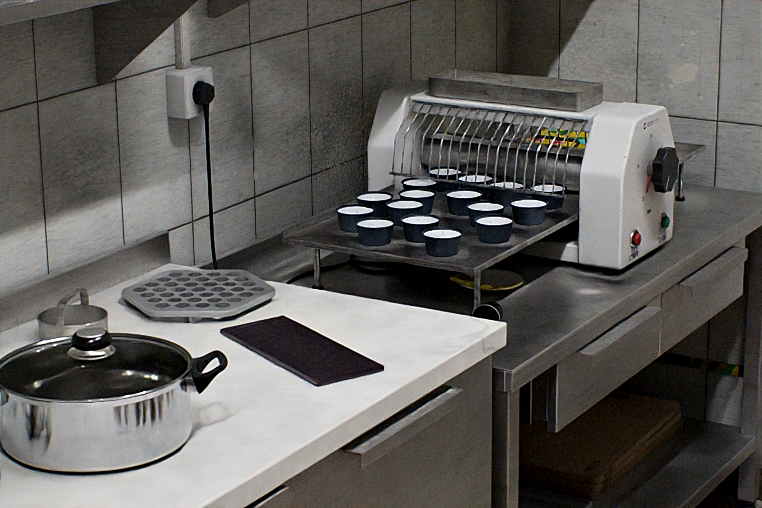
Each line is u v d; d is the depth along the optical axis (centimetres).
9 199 298.1
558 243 357.9
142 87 323.6
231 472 241.9
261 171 358.9
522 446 404.2
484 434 303.4
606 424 416.1
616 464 396.2
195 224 342.7
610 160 348.0
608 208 349.1
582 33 431.4
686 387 440.3
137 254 325.0
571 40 433.3
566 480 390.9
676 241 375.9
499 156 370.9
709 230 383.5
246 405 265.1
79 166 311.9
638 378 446.5
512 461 311.5
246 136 352.9
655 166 351.7
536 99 359.9
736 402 434.3
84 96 310.5
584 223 352.6
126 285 321.0
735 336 430.3
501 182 363.9
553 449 402.4
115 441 239.8
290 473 248.9
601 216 350.3
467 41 423.5
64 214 310.3
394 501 280.0
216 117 343.7
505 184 362.6
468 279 350.4
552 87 369.4
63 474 241.8
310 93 370.0
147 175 328.2
